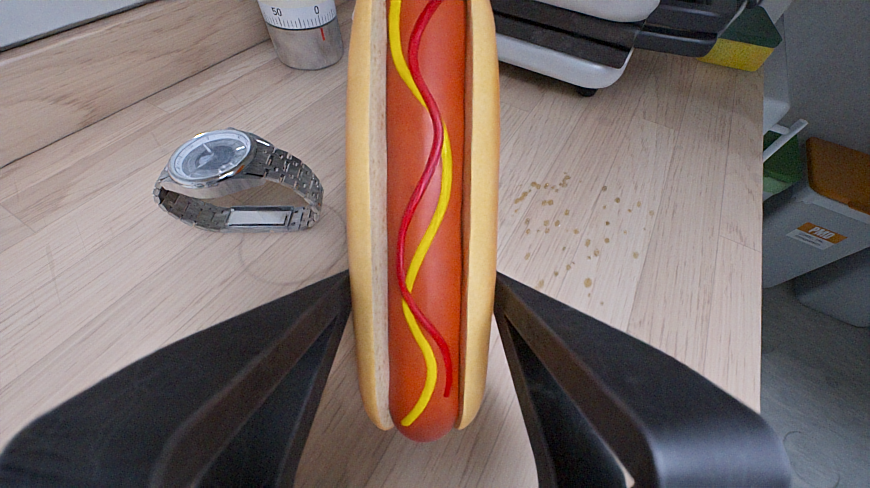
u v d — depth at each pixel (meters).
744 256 0.206
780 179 0.955
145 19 0.238
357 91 0.088
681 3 0.258
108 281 0.172
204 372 0.052
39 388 0.142
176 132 0.240
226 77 0.283
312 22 0.266
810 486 0.903
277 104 0.266
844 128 1.048
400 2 0.086
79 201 0.200
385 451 0.137
